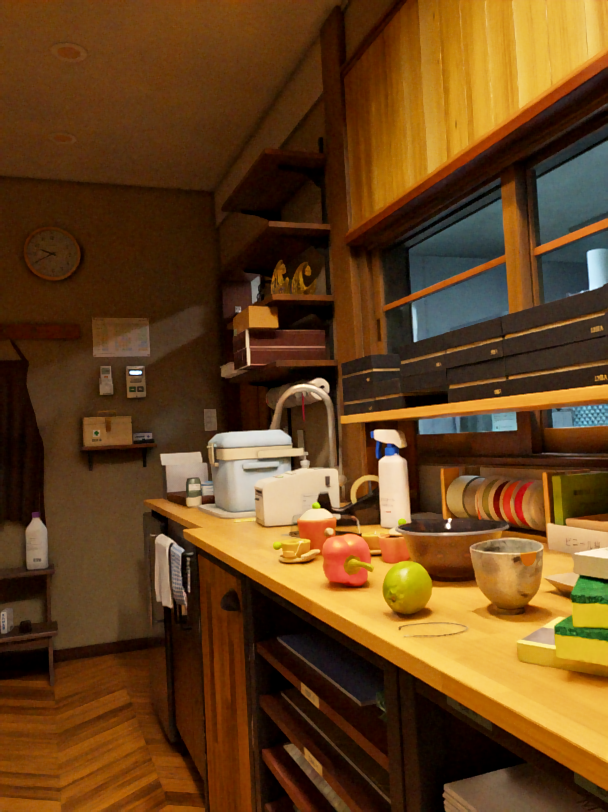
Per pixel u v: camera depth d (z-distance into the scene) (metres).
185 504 2.553
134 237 3.899
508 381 1.256
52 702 3.052
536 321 1.178
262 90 2.921
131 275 3.882
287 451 2.117
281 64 2.726
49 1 2.271
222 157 3.587
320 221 2.631
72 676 3.388
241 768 1.485
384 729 0.923
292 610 1.138
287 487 1.819
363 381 1.813
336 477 1.850
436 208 1.894
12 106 2.946
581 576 0.687
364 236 2.229
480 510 1.504
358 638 0.837
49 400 3.697
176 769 2.361
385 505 1.671
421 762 0.764
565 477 1.262
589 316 1.069
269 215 3.038
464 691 0.628
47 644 3.272
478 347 1.337
